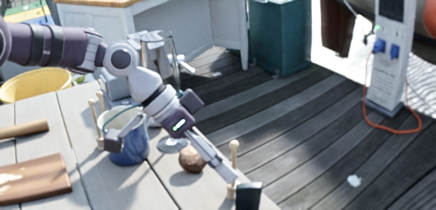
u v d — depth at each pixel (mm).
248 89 2366
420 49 1958
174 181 502
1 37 276
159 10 2263
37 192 486
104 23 1762
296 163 1514
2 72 1740
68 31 364
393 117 1521
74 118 744
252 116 2033
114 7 1655
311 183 1331
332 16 4137
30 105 831
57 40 344
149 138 630
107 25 1750
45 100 848
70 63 368
